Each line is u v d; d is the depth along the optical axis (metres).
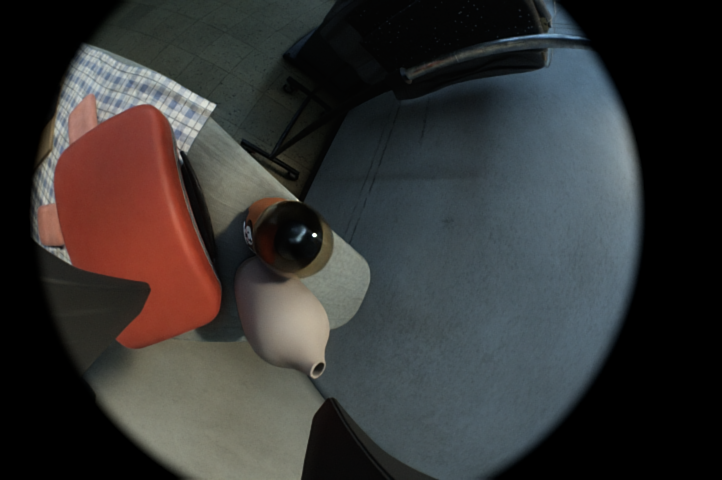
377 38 0.335
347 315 0.369
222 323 0.216
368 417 0.280
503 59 0.234
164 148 0.110
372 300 0.481
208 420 0.149
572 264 0.129
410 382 0.282
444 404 0.195
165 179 0.113
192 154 0.180
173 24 0.402
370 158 0.781
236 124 0.917
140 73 0.094
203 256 0.158
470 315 0.274
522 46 0.070
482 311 0.258
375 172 0.714
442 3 0.159
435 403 0.210
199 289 0.137
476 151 0.399
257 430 0.190
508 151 0.317
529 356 0.129
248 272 0.192
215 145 0.197
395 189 0.595
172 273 0.120
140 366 0.147
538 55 0.130
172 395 0.149
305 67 1.061
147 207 0.103
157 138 0.101
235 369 0.380
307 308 0.140
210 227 0.179
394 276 0.464
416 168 0.557
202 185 0.194
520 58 0.189
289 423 0.253
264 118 1.013
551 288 0.156
